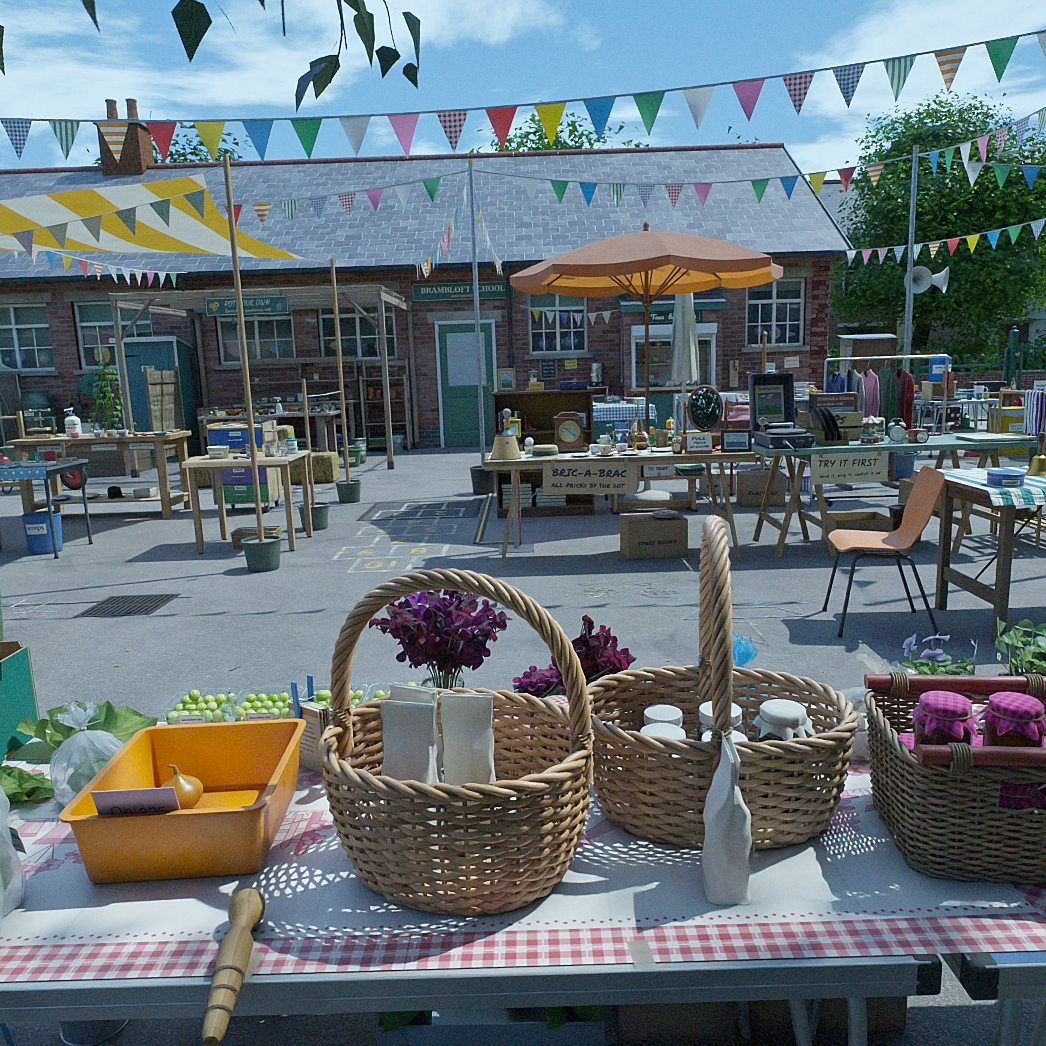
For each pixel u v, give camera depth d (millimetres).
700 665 1342
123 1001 921
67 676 3854
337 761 1032
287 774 1251
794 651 3867
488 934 982
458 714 1131
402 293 13649
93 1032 1714
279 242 13949
